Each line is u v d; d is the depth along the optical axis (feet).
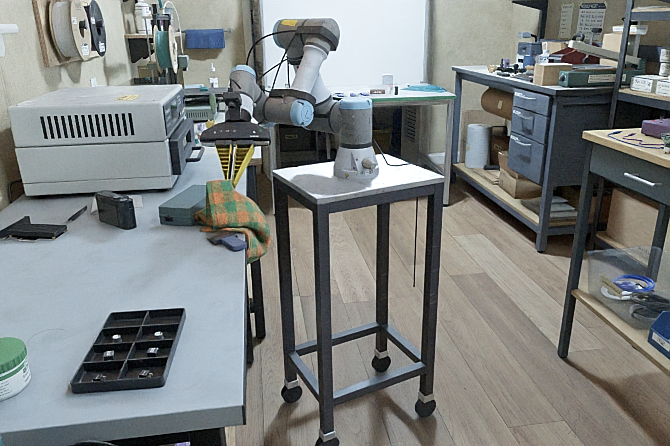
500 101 11.320
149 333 2.530
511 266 9.212
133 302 2.828
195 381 2.198
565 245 10.014
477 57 14.878
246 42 13.775
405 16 12.921
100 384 2.128
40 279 3.101
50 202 4.438
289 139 16.108
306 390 6.220
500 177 11.676
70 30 5.662
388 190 4.616
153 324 2.606
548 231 9.585
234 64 13.961
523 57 11.419
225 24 13.603
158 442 2.172
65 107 4.281
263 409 5.928
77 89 5.270
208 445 2.182
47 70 5.693
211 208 3.672
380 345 6.344
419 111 13.680
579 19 11.671
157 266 3.240
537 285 8.548
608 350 6.861
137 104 4.348
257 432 5.599
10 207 4.334
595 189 10.064
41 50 5.567
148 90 5.096
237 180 3.832
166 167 4.549
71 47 5.773
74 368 2.295
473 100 15.278
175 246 3.525
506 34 14.786
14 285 3.035
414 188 4.746
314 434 5.558
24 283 3.057
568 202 10.611
